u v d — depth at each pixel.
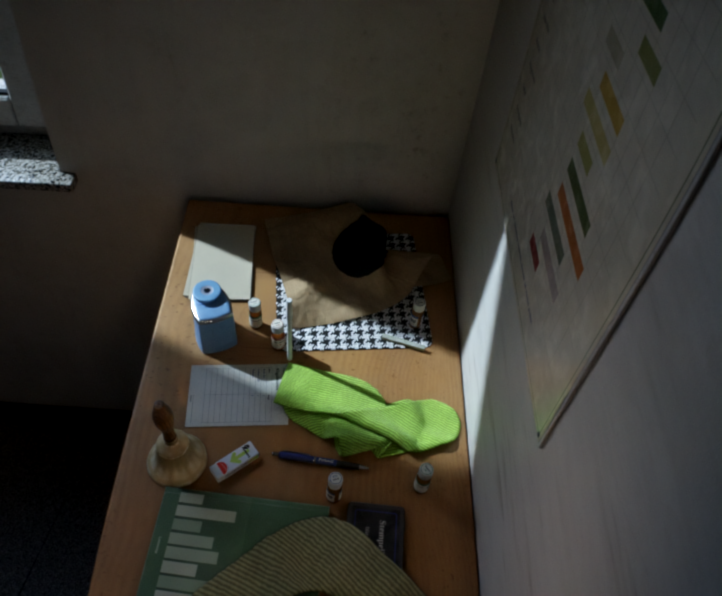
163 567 0.848
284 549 0.862
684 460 0.399
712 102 0.382
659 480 0.429
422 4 0.990
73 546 1.759
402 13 1.002
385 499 0.939
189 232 1.227
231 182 1.270
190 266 1.171
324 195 1.288
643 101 0.477
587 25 0.598
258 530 0.886
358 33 1.030
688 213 0.415
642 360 0.466
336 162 1.225
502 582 0.773
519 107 0.820
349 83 1.098
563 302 0.620
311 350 1.083
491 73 1.010
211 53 1.064
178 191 1.292
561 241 0.637
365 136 1.178
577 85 0.618
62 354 1.742
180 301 1.129
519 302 0.764
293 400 1.013
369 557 0.868
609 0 0.547
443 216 1.320
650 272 0.462
